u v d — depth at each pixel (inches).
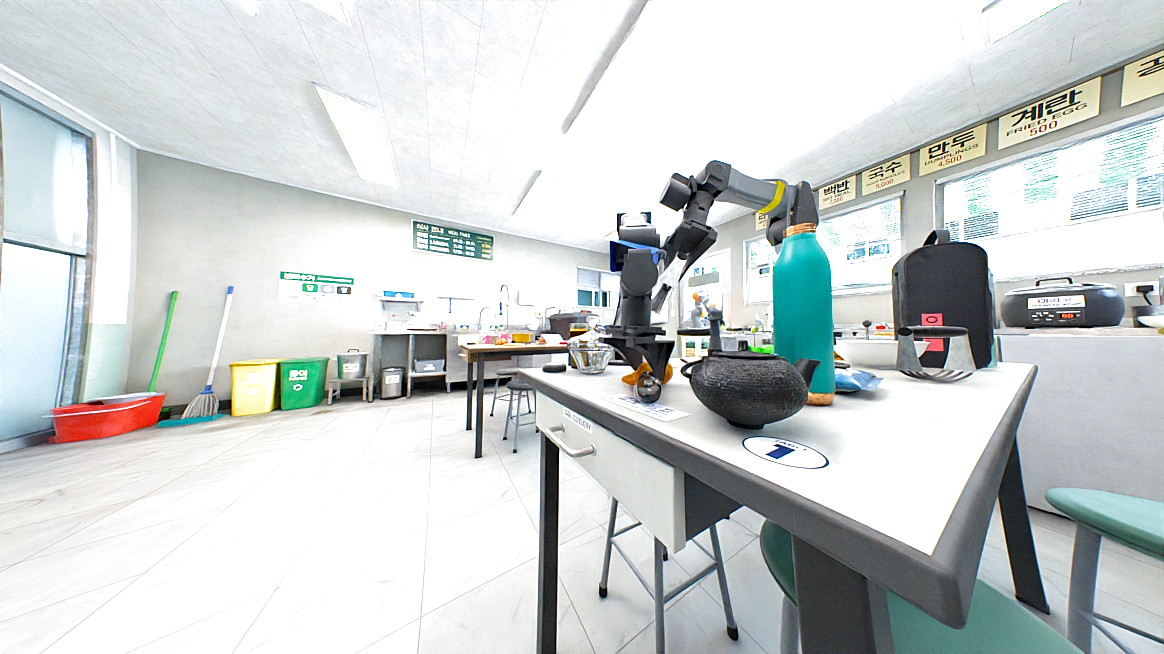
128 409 98.71
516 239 194.06
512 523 47.11
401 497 55.07
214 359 117.40
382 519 48.97
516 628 31.17
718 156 110.86
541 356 138.73
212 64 80.15
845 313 122.28
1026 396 20.95
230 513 53.12
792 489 7.01
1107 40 78.40
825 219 130.51
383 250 152.85
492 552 41.19
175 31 73.30
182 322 118.79
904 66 78.21
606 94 81.34
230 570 40.98
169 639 33.38
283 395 118.60
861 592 7.51
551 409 20.91
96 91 93.57
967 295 31.53
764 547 19.87
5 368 103.83
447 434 87.93
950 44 73.97
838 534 6.07
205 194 123.18
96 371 104.59
